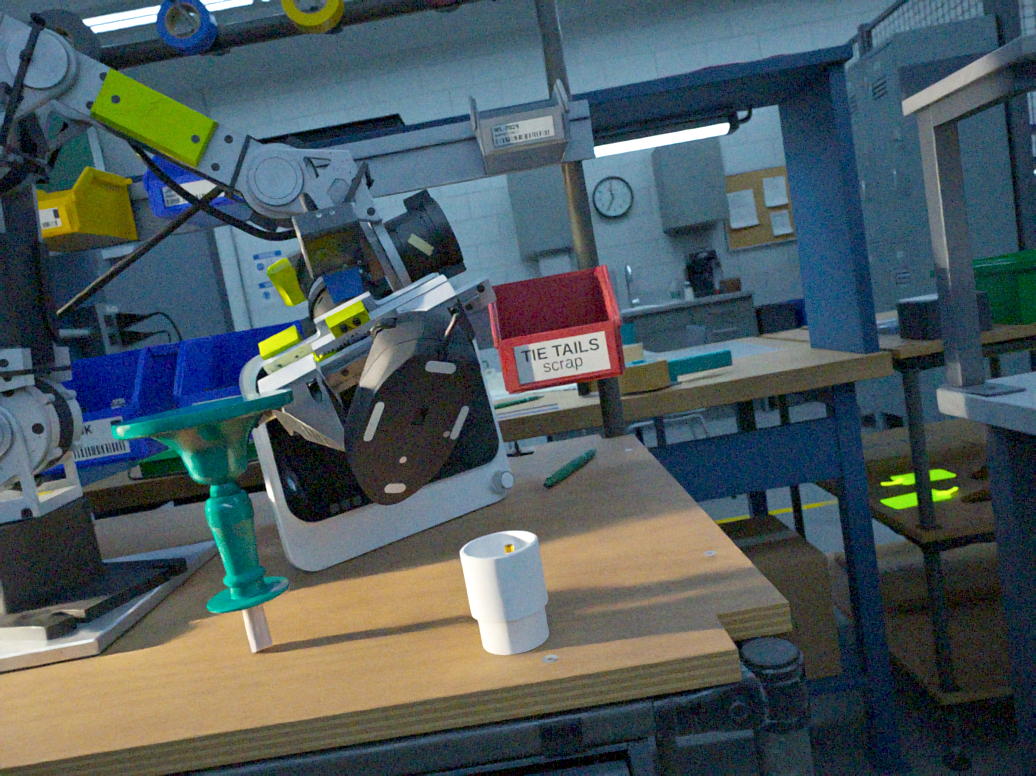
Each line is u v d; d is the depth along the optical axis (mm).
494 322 793
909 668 1498
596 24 5557
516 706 352
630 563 482
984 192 3301
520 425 1329
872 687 1426
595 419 1326
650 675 350
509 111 877
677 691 351
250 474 1343
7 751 374
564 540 554
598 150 1474
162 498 1349
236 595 431
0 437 538
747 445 1383
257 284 5781
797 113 1436
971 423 1964
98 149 5686
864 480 1384
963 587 1741
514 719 364
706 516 550
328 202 565
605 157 5657
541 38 889
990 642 1539
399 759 362
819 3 5527
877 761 1458
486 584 377
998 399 798
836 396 1368
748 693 357
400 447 427
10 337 539
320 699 370
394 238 586
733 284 5214
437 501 660
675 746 979
